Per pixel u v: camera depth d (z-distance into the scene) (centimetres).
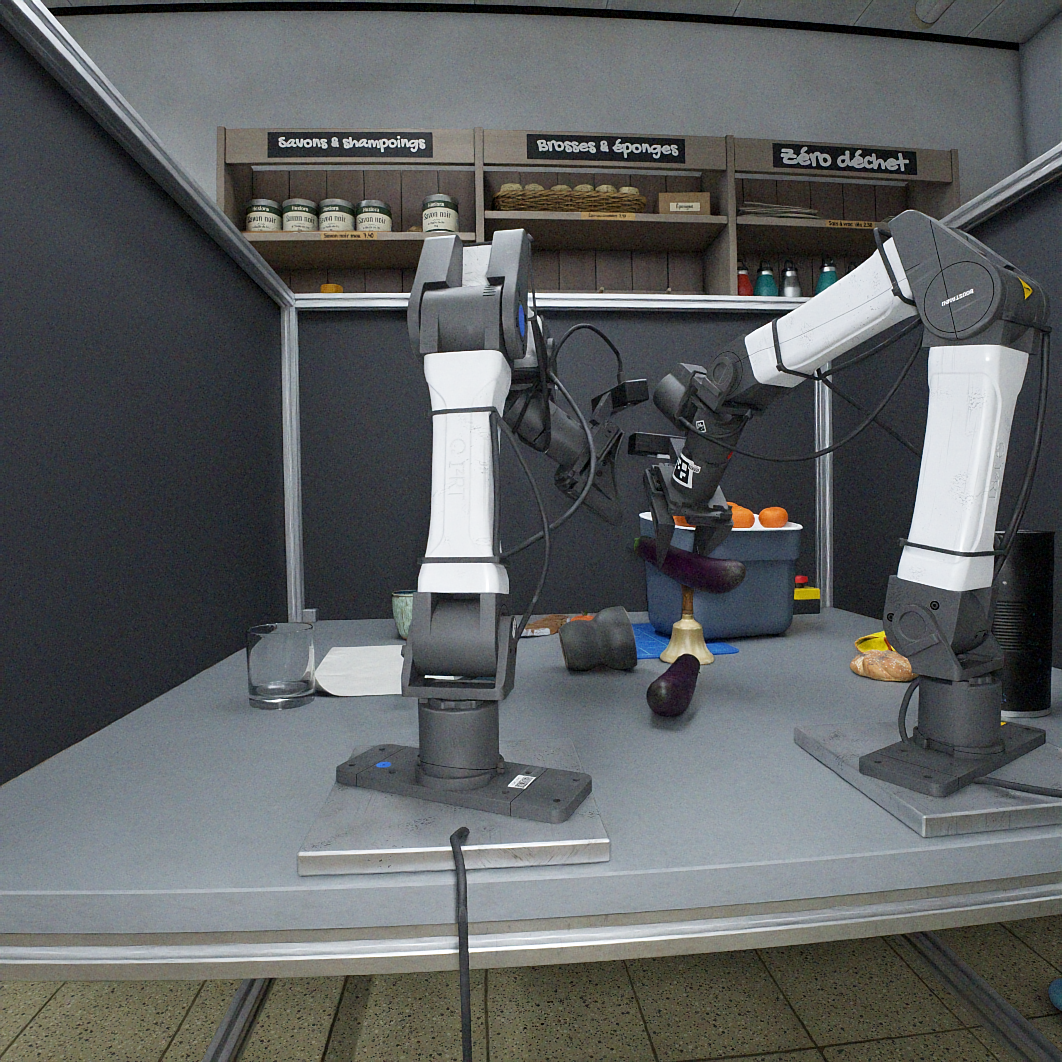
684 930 44.3
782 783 55.4
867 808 50.1
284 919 40.7
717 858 43.6
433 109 201.5
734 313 151.9
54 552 64.7
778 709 76.1
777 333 67.0
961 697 52.8
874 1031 119.5
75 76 63.4
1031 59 209.8
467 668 51.8
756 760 60.7
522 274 57.2
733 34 207.5
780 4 198.6
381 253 186.6
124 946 41.9
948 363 52.4
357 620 146.6
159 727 72.6
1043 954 137.5
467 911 37.8
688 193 187.5
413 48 200.4
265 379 131.7
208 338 103.7
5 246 57.4
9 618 57.9
